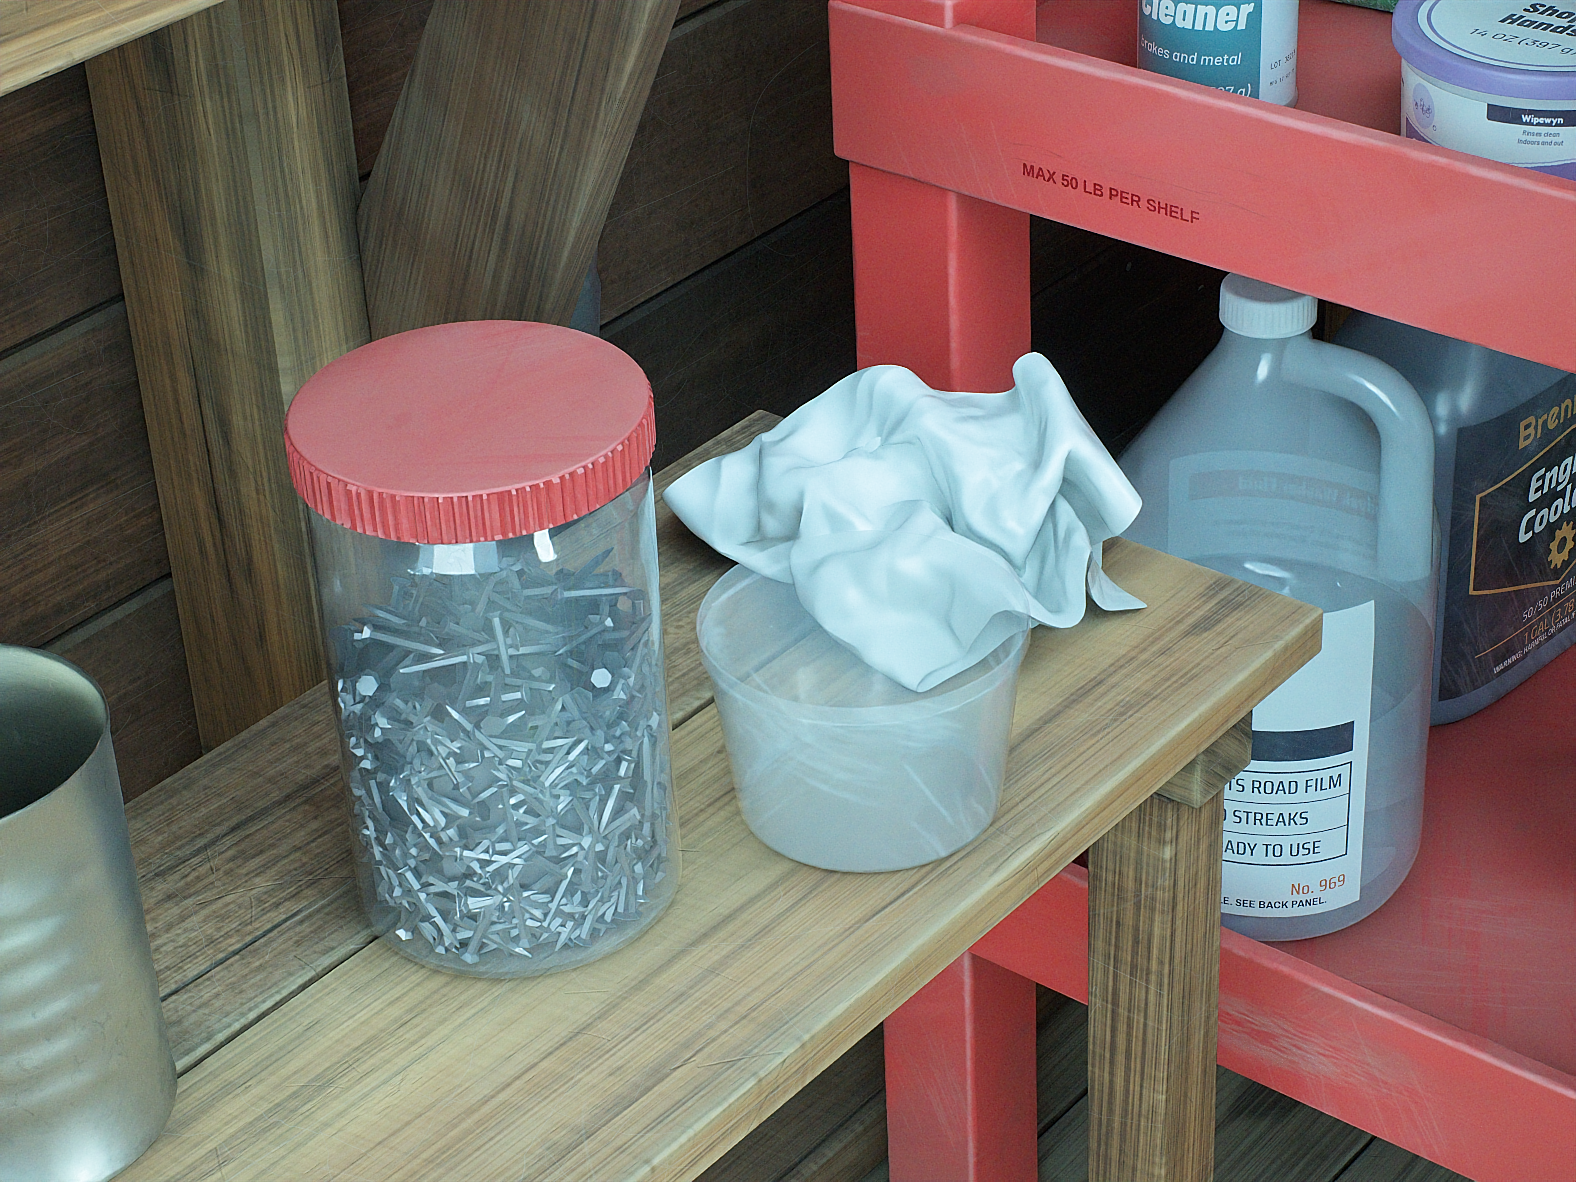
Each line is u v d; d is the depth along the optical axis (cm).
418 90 114.1
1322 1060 141.3
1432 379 153.9
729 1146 102.1
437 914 106.7
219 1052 104.5
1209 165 123.8
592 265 124.7
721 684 121.2
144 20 78.8
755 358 156.9
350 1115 101.6
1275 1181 170.1
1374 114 131.4
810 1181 167.1
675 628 124.6
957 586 119.5
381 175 117.5
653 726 106.9
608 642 106.7
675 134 147.0
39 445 123.1
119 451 126.4
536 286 114.7
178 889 112.0
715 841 112.9
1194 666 120.7
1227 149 122.9
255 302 118.6
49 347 122.1
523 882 105.8
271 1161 99.9
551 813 104.1
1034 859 111.9
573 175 110.9
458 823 104.2
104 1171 99.3
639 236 147.2
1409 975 146.7
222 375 122.0
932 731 117.9
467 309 117.7
